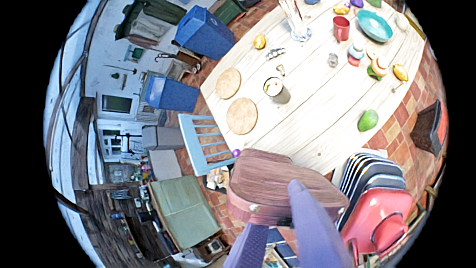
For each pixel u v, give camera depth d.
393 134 0.608
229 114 0.668
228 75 0.689
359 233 0.219
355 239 0.215
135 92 2.105
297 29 0.409
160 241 1.100
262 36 0.536
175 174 2.220
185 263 1.047
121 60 1.333
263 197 0.109
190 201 1.648
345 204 0.100
